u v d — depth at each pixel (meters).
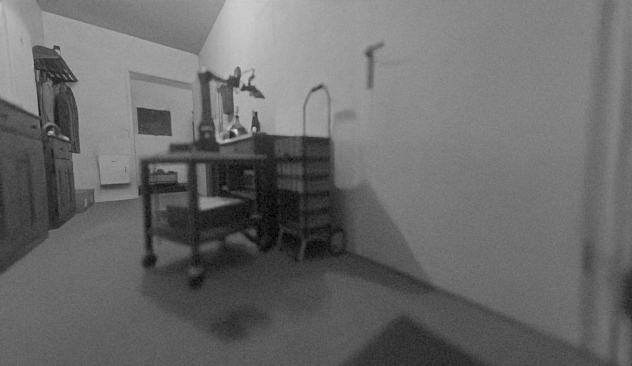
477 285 0.844
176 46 4.069
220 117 3.454
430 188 0.957
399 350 0.650
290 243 1.520
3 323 0.827
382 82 1.119
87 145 3.490
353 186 1.338
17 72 2.002
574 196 0.652
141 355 0.663
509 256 0.768
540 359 0.634
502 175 0.771
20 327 0.803
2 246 1.208
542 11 0.686
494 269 0.802
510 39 0.743
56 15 3.273
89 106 3.491
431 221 0.961
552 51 0.673
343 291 0.947
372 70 1.159
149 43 3.917
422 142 0.975
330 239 1.259
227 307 0.860
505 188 0.766
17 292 1.028
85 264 1.291
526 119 0.720
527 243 0.732
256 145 1.429
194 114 4.276
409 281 1.022
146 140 5.783
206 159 1.012
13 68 1.941
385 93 1.108
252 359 0.633
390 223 1.119
